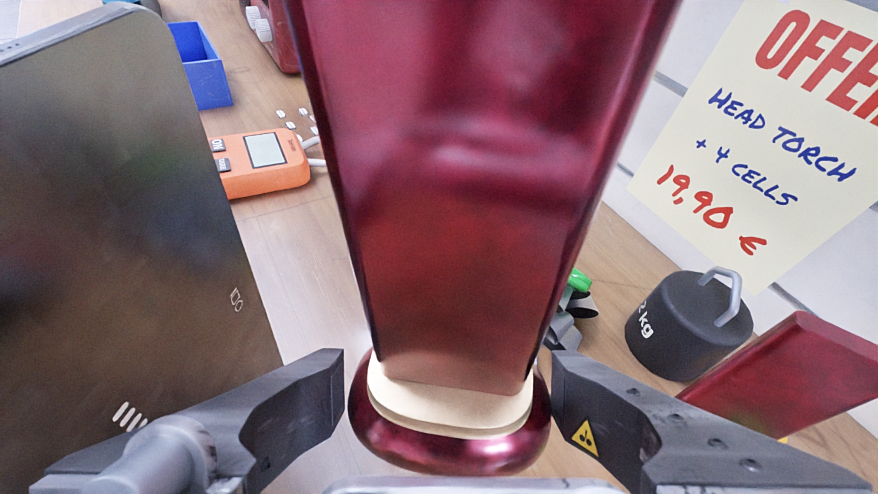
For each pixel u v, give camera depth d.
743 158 0.355
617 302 0.396
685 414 0.106
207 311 0.177
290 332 0.332
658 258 0.445
